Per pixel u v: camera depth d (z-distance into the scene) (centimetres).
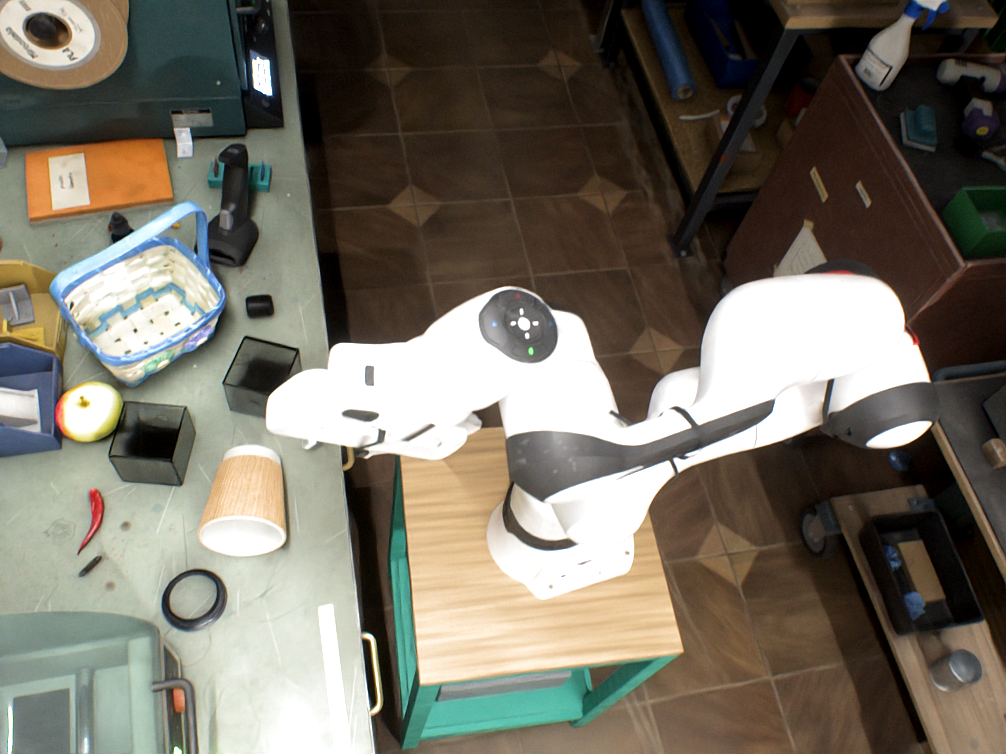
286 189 141.4
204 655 101.9
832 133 184.3
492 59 289.5
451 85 280.1
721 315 83.1
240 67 134.5
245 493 103.3
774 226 209.7
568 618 124.7
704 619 196.8
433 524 129.5
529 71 288.8
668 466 97.6
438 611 122.7
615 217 259.1
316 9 290.9
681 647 124.7
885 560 177.7
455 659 119.6
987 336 180.2
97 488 110.8
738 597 200.6
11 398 112.4
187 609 104.4
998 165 171.5
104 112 135.2
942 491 187.7
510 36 297.0
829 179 186.9
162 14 122.7
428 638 120.6
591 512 93.6
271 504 104.2
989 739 169.0
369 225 244.8
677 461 98.1
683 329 240.0
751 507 213.4
